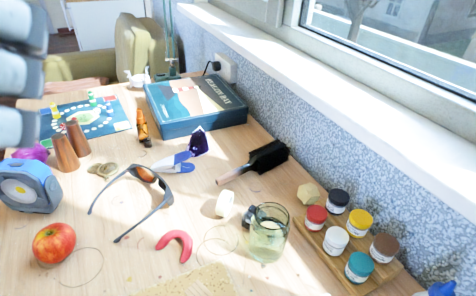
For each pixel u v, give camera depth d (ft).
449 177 1.292
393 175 1.723
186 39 4.696
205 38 3.933
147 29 5.020
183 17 4.552
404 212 1.716
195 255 1.760
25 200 1.862
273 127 2.875
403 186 1.680
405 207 1.699
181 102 2.884
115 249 1.768
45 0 12.330
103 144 2.609
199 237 1.865
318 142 2.293
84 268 1.661
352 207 2.125
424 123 1.667
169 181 2.264
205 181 2.281
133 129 2.819
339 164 2.127
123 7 6.594
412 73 1.813
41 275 1.617
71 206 2.023
